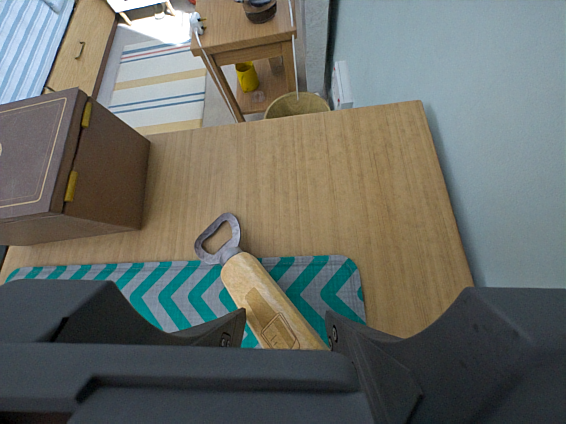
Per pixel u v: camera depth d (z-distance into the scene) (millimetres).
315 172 202
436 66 204
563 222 111
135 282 193
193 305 180
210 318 175
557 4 107
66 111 162
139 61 1450
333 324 111
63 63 1184
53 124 160
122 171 199
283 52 703
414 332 153
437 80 204
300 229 188
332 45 781
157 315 182
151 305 185
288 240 187
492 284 158
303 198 196
